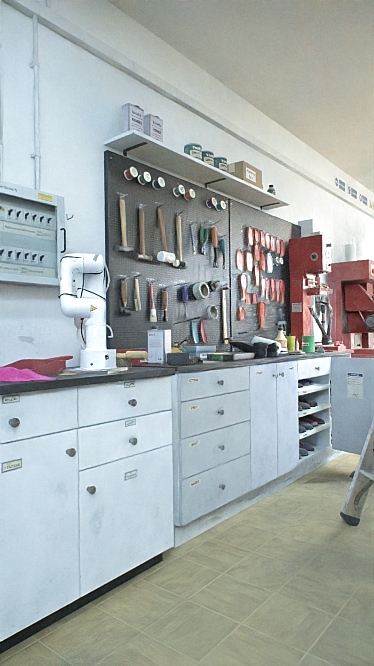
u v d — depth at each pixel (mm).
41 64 2110
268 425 2730
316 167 4472
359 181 5371
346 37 2755
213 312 3076
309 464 3308
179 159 2604
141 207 2560
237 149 3382
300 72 3116
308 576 1892
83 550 1628
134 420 1826
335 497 2801
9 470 1413
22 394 1451
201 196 2988
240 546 2169
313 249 3717
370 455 2389
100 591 1767
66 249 2206
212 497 2289
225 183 3027
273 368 2785
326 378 3499
